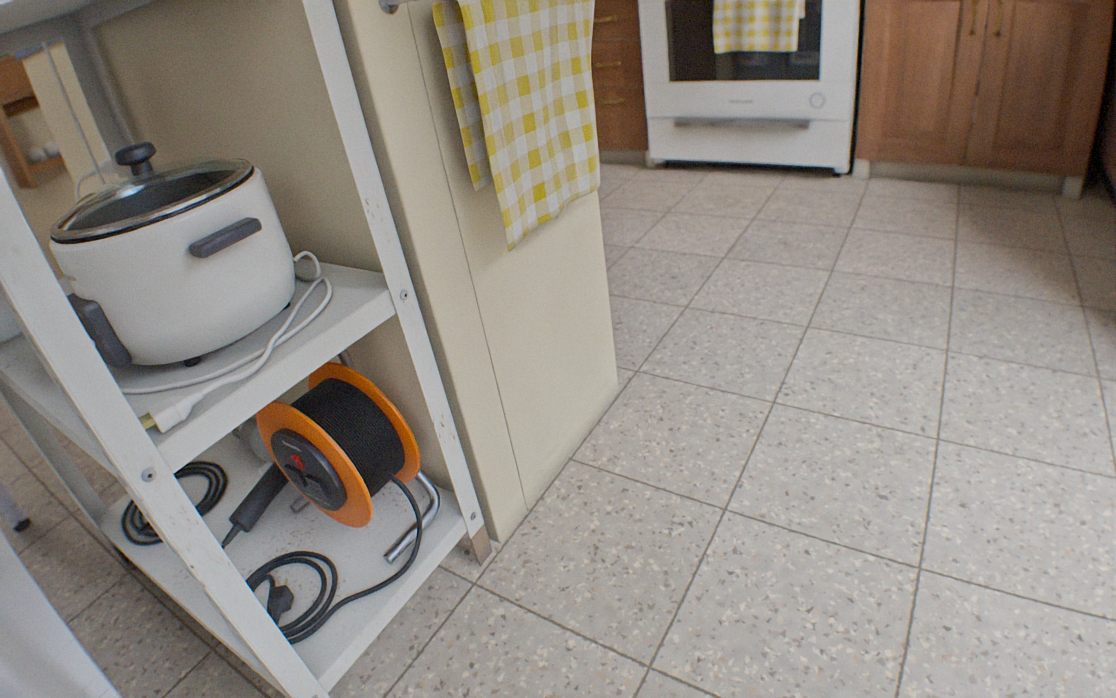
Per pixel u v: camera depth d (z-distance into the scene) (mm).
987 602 770
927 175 2041
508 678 795
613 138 2564
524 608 885
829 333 1365
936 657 723
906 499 945
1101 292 1338
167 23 738
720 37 2005
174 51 761
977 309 1358
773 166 2370
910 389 1165
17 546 1111
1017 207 1787
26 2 556
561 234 977
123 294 535
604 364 1204
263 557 876
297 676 666
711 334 1428
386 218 669
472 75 696
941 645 735
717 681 751
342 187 720
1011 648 709
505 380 915
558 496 1064
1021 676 675
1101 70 1557
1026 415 1051
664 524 980
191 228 539
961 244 1632
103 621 938
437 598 919
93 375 439
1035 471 941
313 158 721
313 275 761
